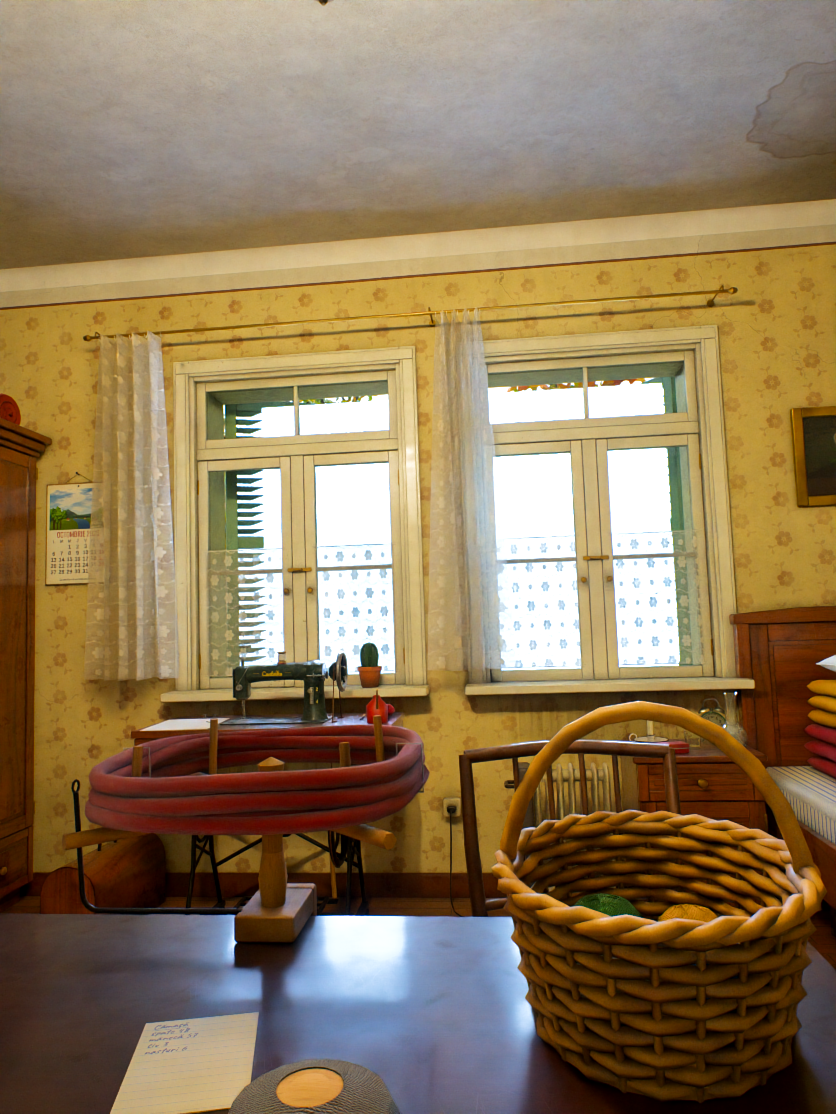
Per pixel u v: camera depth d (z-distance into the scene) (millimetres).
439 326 3306
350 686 3236
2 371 3504
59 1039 674
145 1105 574
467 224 3208
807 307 3149
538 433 3251
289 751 1074
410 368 3284
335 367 3337
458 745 3158
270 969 798
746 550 3099
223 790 745
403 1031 668
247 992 749
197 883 3217
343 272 3370
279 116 2489
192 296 3436
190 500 3360
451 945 842
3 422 3098
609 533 3191
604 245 3259
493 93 2413
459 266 3317
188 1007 723
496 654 3200
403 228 3224
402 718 2967
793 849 655
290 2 2034
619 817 837
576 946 572
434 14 2091
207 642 3334
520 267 3289
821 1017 669
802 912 566
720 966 548
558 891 784
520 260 3291
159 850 3152
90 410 3444
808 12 2127
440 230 3250
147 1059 636
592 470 3219
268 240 3287
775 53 2279
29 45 2153
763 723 2984
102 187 2854
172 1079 606
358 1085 392
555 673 3169
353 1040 657
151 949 857
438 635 3202
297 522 3334
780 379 3138
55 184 2825
